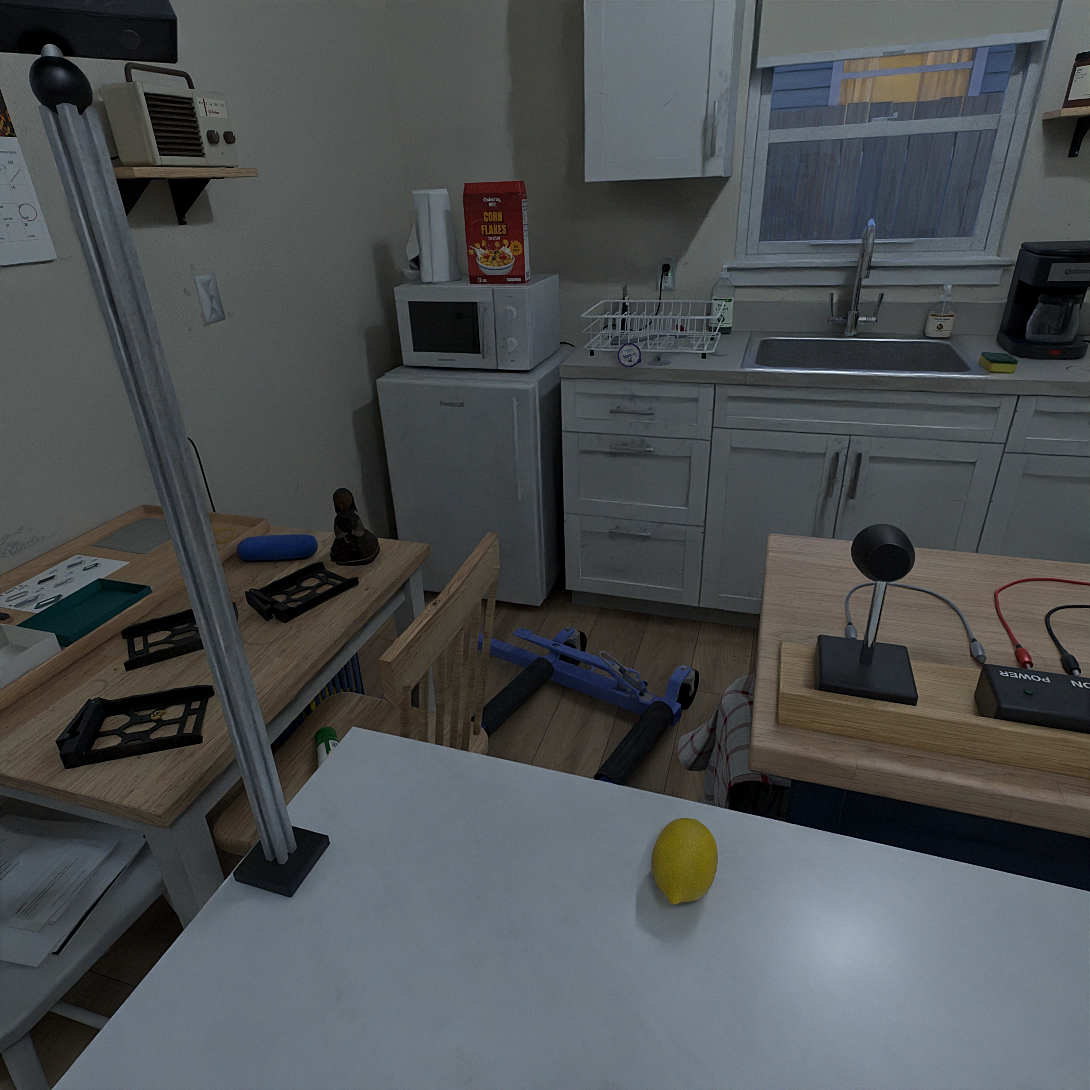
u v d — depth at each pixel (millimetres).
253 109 1941
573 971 555
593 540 2442
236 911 613
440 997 542
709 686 2217
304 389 2270
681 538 2329
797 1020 519
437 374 2395
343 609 1285
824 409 2026
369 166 2485
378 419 2715
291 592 1338
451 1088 488
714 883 619
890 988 537
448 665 2363
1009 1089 478
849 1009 524
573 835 669
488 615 1263
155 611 1304
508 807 702
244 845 1182
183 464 483
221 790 1029
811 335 2424
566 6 2316
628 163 2177
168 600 1337
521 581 2562
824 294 2447
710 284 2543
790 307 2470
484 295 2271
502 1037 515
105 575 1417
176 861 954
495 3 2373
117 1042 524
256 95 1947
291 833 644
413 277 2493
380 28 2465
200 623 530
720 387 2080
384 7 2475
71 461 1543
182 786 916
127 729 1018
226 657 539
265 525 1574
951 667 799
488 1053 506
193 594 519
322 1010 537
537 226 2637
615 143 2172
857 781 700
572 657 2119
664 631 2493
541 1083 489
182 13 1698
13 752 986
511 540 2498
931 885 611
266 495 2151
